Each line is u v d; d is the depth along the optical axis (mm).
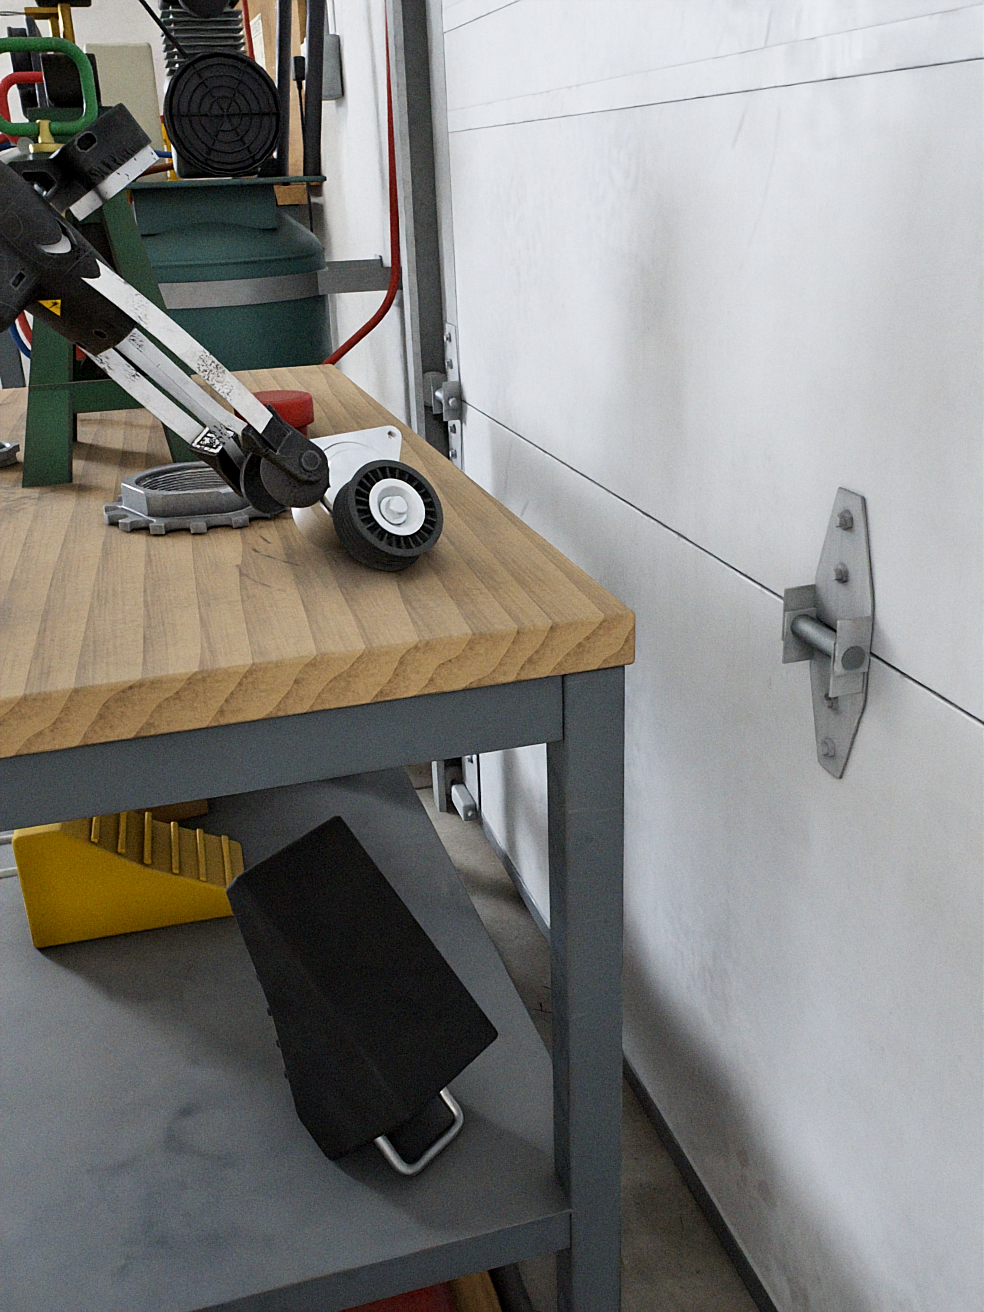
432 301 1548
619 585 1057
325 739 608
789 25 678
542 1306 1005
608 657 631
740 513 820
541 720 640
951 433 593
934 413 604
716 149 779
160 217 1740
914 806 669
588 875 682
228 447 684
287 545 759
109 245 934
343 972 770
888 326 630
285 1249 750
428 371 1578
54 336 925
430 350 1569
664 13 822
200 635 616
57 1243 761
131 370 670
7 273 571
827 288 679
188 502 798
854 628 680
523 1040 922
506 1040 923
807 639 719
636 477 987
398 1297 844
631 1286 1020
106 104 2427
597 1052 730
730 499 831
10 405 1273
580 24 963
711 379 833
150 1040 937
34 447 927
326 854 810
